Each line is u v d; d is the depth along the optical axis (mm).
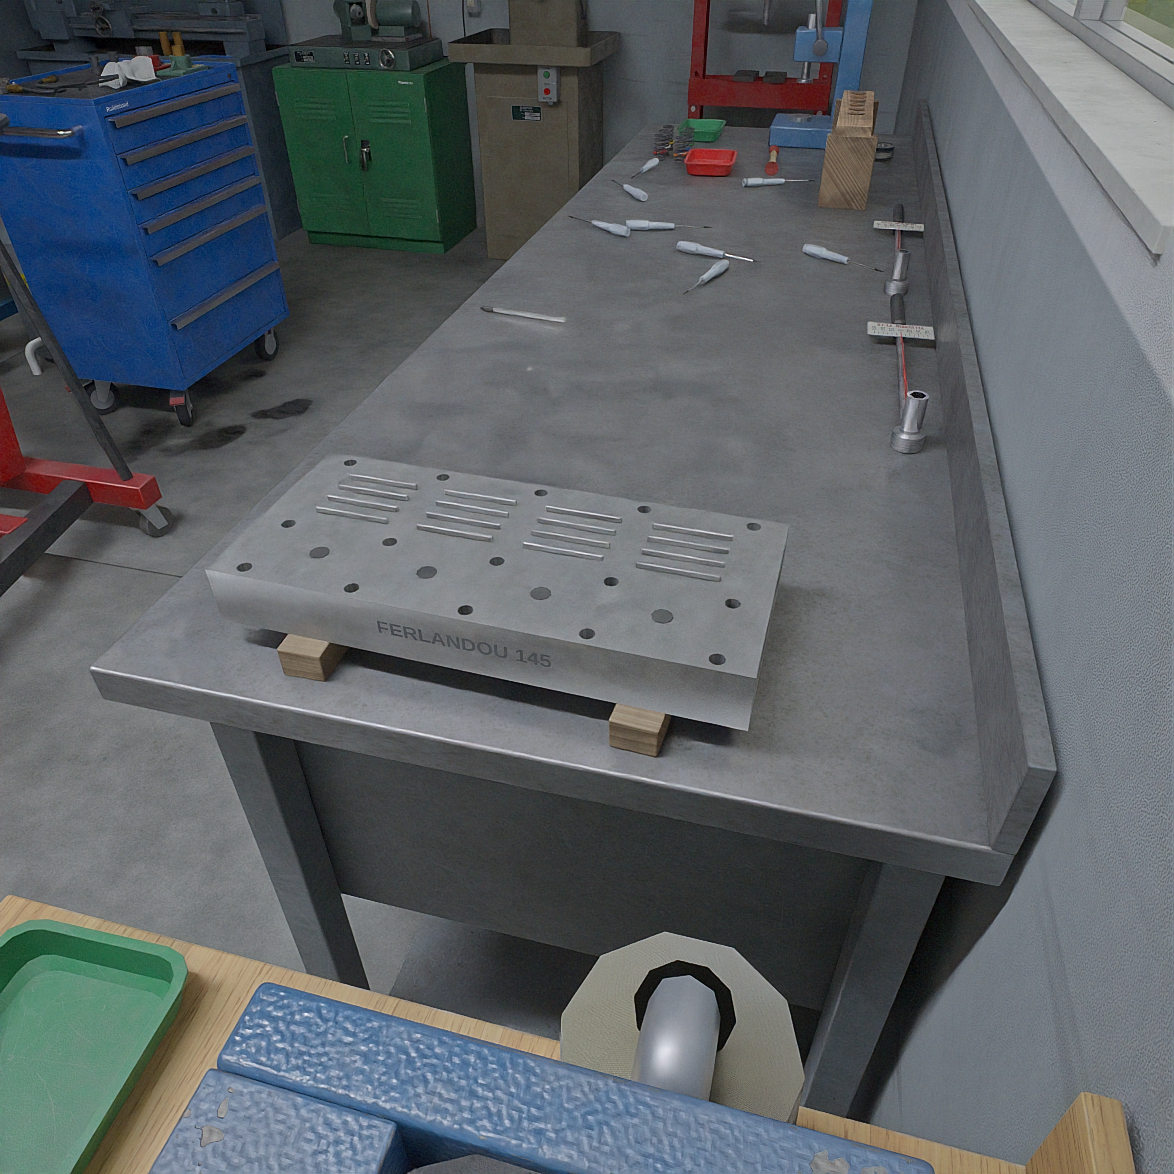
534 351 1298
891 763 681
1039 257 869
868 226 1779
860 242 1697
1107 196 681
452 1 4198
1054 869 568
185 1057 511
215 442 2934
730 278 1541
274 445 2917
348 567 741
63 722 1942
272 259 3250
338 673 762
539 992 1287
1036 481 753
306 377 3328
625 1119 264
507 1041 517
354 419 1132
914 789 661
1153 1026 411
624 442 1082
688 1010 318
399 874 1045
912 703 732
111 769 1837
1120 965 454
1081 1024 490
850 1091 972
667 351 1296
